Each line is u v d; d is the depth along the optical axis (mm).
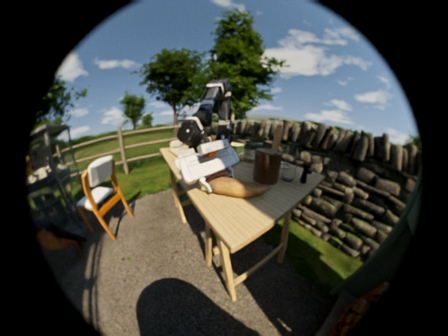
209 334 341
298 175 518
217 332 356
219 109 571
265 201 338
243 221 267
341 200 826
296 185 425
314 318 324
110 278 520
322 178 486
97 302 286
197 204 327
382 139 425
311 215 1069
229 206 320
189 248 966
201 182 341
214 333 349
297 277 655
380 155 456
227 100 545
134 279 596
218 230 243
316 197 1020
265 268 778
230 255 914
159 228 1154
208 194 376
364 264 293
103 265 594
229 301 556
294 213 1219
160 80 10013
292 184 434
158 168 2852
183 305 507
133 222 1178
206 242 597
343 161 775
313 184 430
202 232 1153
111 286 464
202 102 406
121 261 702
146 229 1114
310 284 570
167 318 399
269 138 1455
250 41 3907
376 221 500
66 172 760
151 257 822
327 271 620
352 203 712
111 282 494
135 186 2015
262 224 256
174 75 9912
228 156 401
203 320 426
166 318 397
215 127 2423
